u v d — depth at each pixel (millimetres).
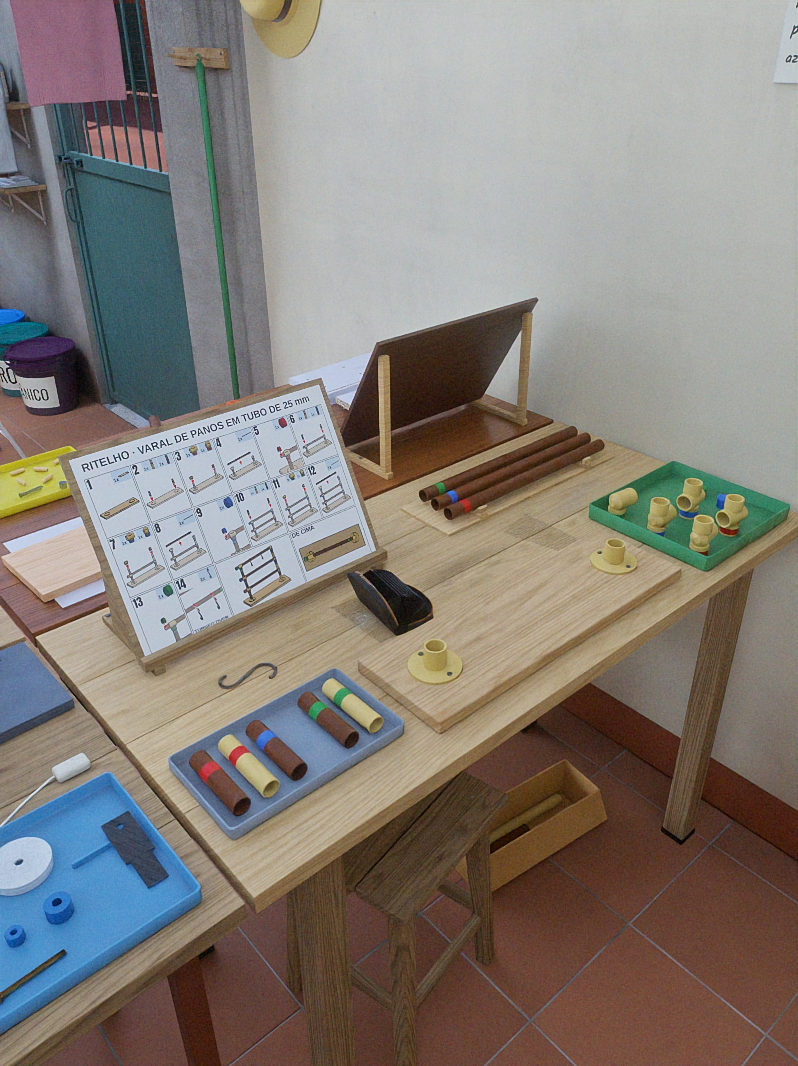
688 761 1838
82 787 1022
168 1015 1618
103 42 2488
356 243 2329
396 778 1057
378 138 2130
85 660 1256
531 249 1888
